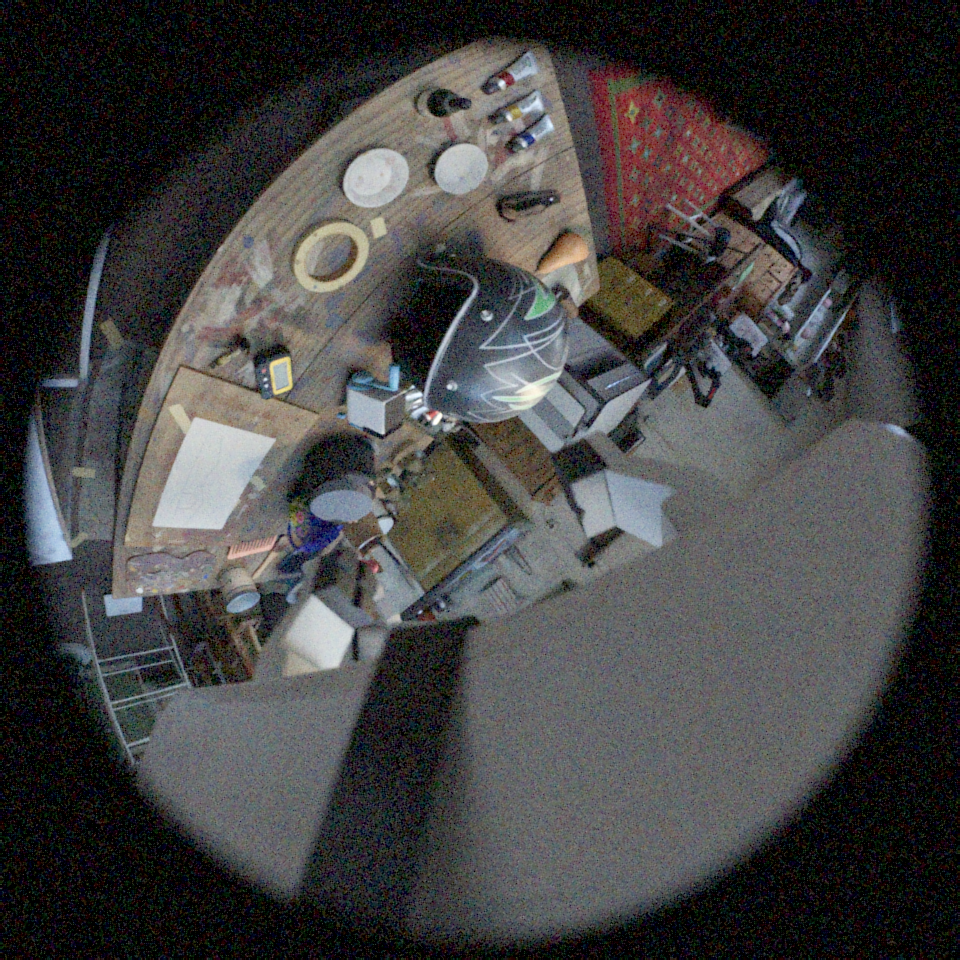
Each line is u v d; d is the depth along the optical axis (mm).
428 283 407
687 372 2085
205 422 380
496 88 190
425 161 277
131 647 1460
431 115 198
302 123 411
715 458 2272
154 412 298
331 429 633
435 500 2453
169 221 397
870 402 1309
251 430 469
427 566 2452
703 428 2316
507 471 2883
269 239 256
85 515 718
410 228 371
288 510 680
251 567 787
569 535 2679
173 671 2183
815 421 1867
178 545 495
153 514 395
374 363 570
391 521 2104
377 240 359
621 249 1835
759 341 1990
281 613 1519
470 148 272
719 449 2260
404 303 495
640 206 1477
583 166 1042
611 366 1660
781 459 2025
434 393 424
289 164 191
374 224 332
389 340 547
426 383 411
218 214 497
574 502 83
